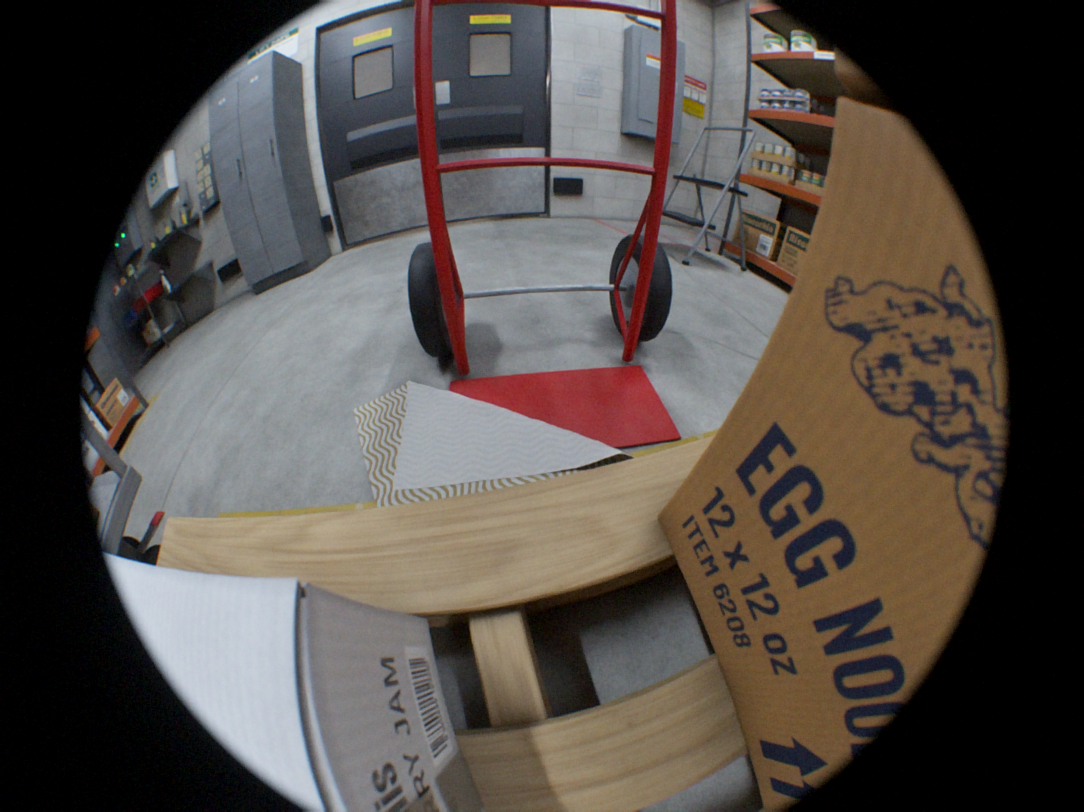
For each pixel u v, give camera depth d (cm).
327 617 6.5
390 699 7.0
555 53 99.2
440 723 9.1
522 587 17.6
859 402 5.4
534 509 22.0
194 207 71.7
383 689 7.0
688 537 16.4
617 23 75.5
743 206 163.3
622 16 68.9
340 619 7.1
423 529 20.3
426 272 42.7
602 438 44.5
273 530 18.0
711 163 172.2
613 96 131.6
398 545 19.2
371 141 123.9
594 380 54.4
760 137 111.9
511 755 8.9
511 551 19.5
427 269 42.7
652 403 50.1
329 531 19.1
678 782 6.2
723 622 12.4
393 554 18.6
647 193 200.8
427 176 28.0
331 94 81.0
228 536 16.1
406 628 11.9
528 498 22.6
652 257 41.3
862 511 5.2
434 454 41.9
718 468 13.2
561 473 40.5
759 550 10.1
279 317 90.4
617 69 112.1
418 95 19.1
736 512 11.9
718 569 13.3
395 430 45.7
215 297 138.7
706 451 14.2
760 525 10.2
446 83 108.5
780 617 8.1
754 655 9.2
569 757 8.8
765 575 9.5
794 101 47.9
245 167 67.0
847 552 5.5
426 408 49.3
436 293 45.0
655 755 8.3
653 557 18.9
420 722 7.7
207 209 82.0
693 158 176.1
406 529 20.2
